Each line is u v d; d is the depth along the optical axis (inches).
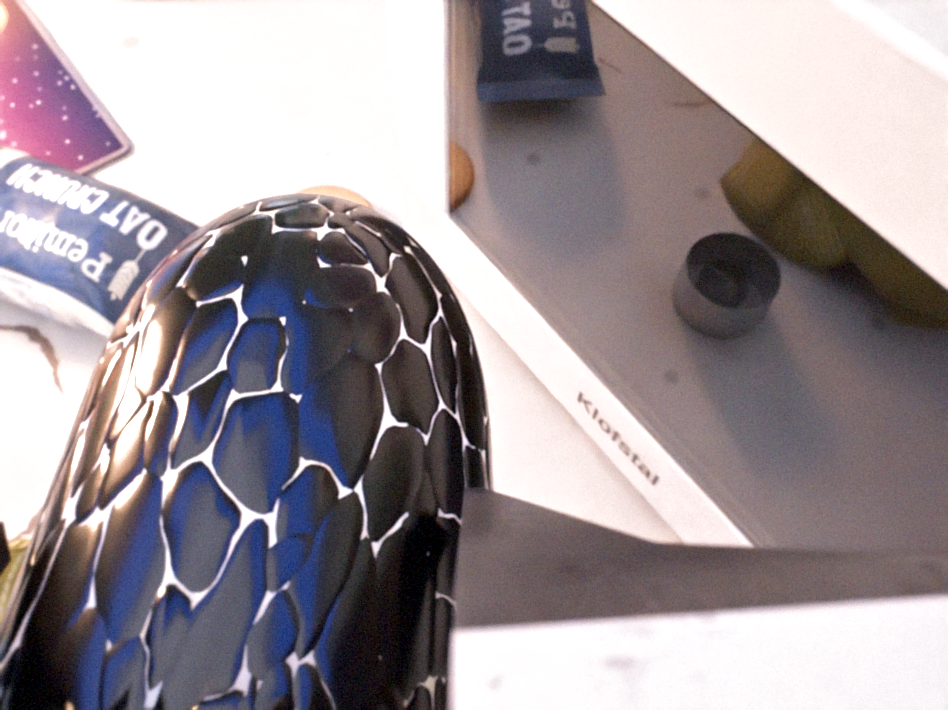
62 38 19.78
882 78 5.70
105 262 13.99
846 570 2.11
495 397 15.17
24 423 14.69
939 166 5.71
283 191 17.53
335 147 18.20
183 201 17.33
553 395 15.22
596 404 13.11
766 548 2.41
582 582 2.17
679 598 2.04
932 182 5.82
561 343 12.98
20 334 15.61
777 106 6.63
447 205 13.86
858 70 5.83
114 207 14.31
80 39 19.77
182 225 15.20
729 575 2.14
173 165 17.83
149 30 19.99
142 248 14.47
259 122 18.53
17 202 14.12
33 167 14.63
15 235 13.87
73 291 13.83
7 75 18.95
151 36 19.88
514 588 2.16
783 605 1.97
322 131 18.44
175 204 17.29
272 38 19.95
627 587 2.11
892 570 2.10
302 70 19.41
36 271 13.82
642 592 2.08
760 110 6.80
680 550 2.47
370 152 18.15
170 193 17.43
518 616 2.01
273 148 18.15
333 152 18.13
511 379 15.37
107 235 14.07
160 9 20.39
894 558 2.19
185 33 19.97
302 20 20.30
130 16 20.23
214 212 17.20
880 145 6.02
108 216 14.18
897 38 5.48
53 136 18.04
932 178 5.81
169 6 20.45
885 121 5.87
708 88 7.16
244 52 19.68
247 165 17.88
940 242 6.04
